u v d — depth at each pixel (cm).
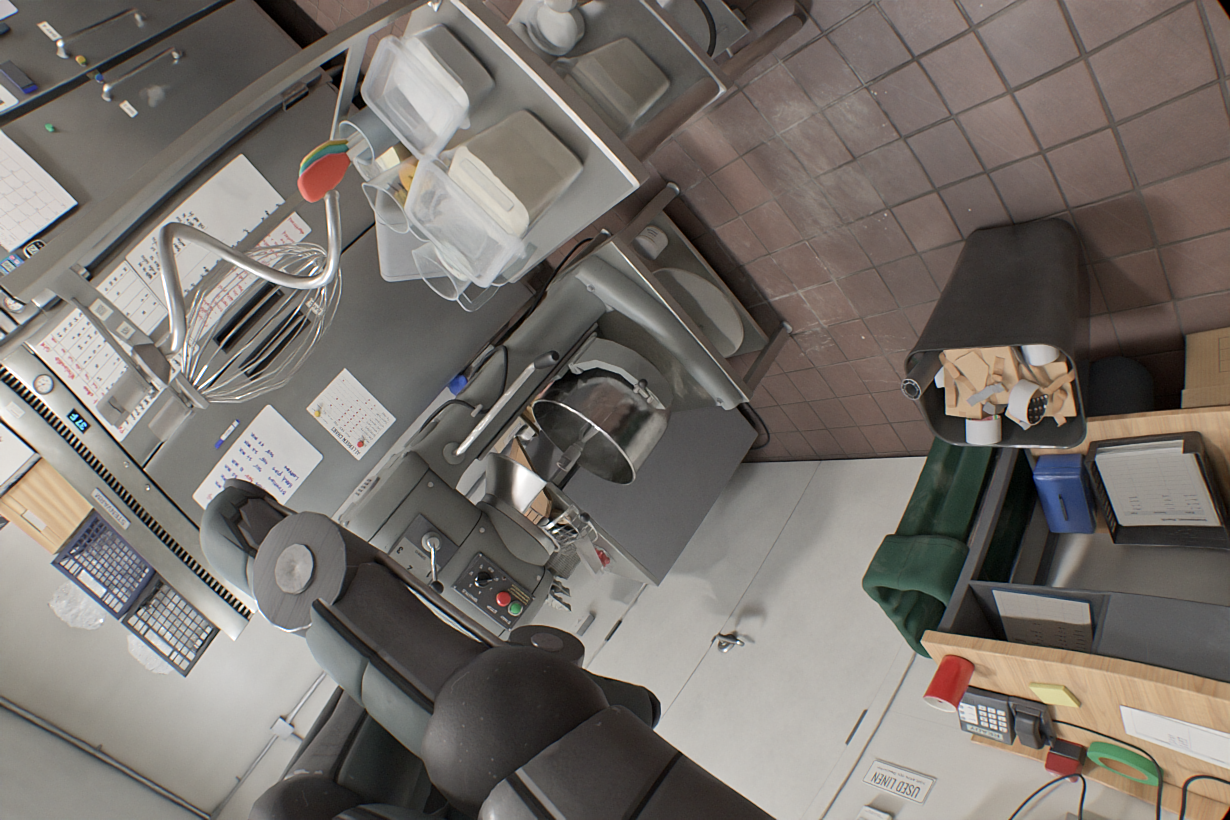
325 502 206.6
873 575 127.6
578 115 76.7
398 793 7.1
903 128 120.0
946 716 125.5
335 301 213.5
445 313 234.7
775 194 162.4
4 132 149.0
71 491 158.7
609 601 290.2
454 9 70.1
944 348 103.9
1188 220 87.7
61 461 155.8
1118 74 79.3
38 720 201.4
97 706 215.7
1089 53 80.0
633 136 84.1
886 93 115.6
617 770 5.9
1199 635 61.7
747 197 170.0
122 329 70.3
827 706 157.9
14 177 148.2
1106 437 103.2
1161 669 61.7
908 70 107.1
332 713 9.1
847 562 197.4
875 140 127.9
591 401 172.5
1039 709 85.8
